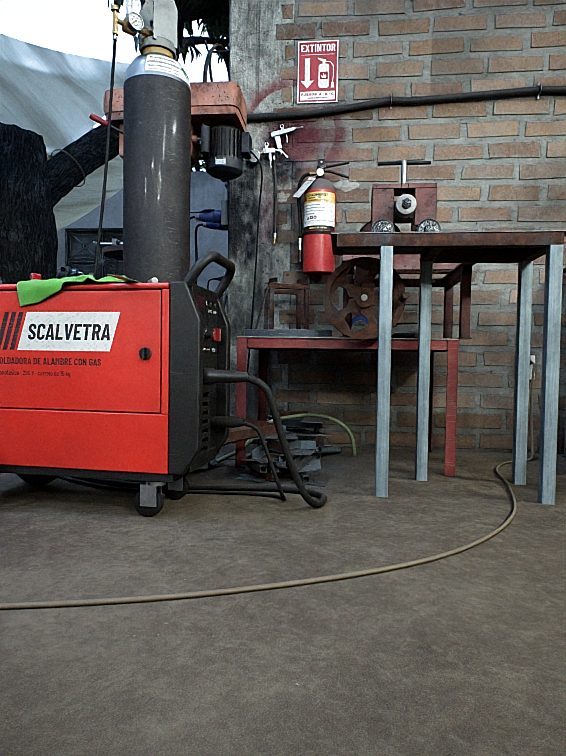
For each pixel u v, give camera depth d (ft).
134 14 5.956
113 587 3.446
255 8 9.067
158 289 4.777
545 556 4.128
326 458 8.062
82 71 21.305
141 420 4.815
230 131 7.782
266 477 6.514
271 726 2.170
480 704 2.334
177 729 2.145
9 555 3.973
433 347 6.930
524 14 8.623
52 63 20.606
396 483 6.491
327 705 2.307
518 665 2.639
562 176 8.639
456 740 2.111
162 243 6.031
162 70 5.970
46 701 2.309
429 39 8.792
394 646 2.789
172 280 6.105
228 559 3.952
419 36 8.814
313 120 9.013
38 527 4.626
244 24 9.095
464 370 8.908
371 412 9.075
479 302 8.837
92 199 24.792
